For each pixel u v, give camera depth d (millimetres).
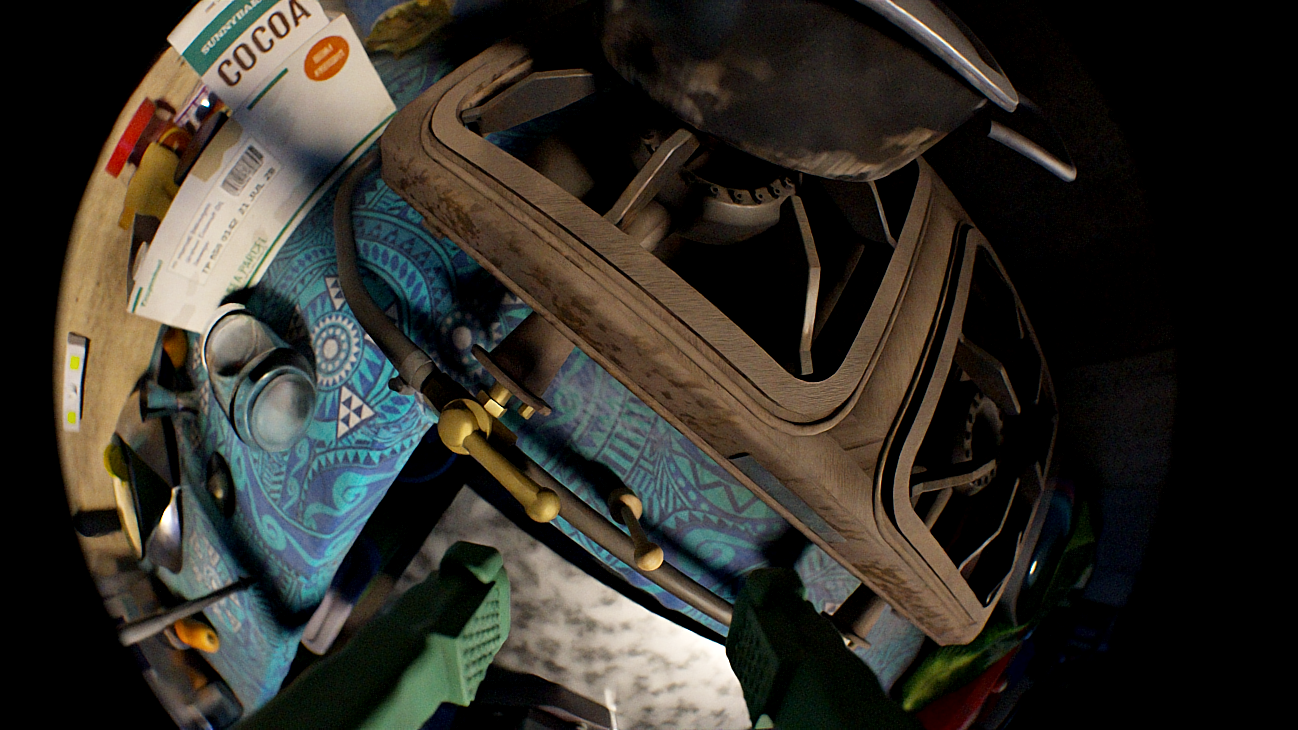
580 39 156
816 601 243
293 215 228
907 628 244
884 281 141
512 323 248
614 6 78
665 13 68
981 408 180
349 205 233
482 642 65
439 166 136
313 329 234
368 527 695
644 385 160
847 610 182
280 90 121
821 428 135
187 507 188
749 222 175
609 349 155
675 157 127
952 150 158
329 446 225
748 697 55
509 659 328
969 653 175
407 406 238
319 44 117
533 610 339
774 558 244
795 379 131
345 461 224
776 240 235
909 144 80
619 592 351
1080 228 79
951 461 175
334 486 223
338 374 233
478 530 345
